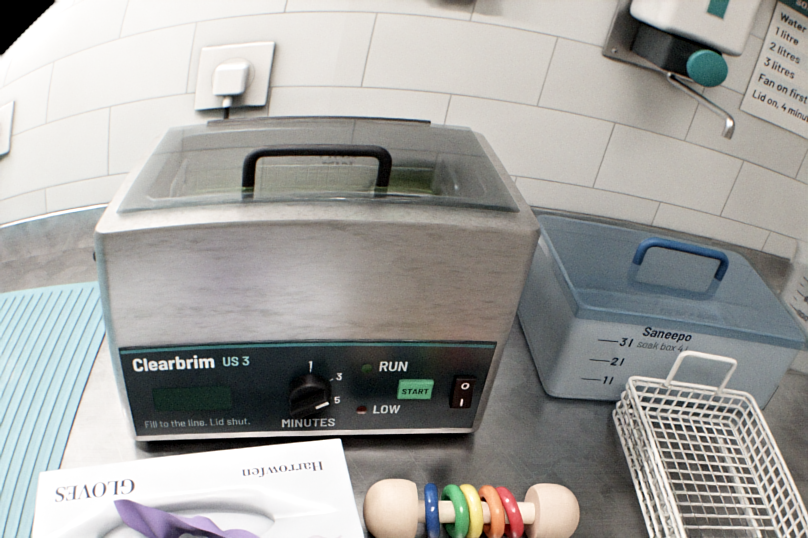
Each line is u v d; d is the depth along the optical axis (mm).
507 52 575
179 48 474
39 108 446
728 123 486
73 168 544
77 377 496
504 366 624
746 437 608
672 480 558
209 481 388
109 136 532
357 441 523
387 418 503
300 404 448
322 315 414
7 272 580
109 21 394
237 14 463
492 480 527
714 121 670
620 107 648
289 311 405
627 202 763
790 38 551
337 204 374
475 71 590
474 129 652
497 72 595
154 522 342
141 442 473
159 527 343
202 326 395
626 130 676
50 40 359
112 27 405
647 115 660
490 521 471
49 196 558
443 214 389
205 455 400
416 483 508
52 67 404
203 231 340
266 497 391
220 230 343
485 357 474
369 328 432
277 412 471
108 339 383
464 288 423
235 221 343
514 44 567
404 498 441
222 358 419
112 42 425
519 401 595
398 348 450
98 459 451
